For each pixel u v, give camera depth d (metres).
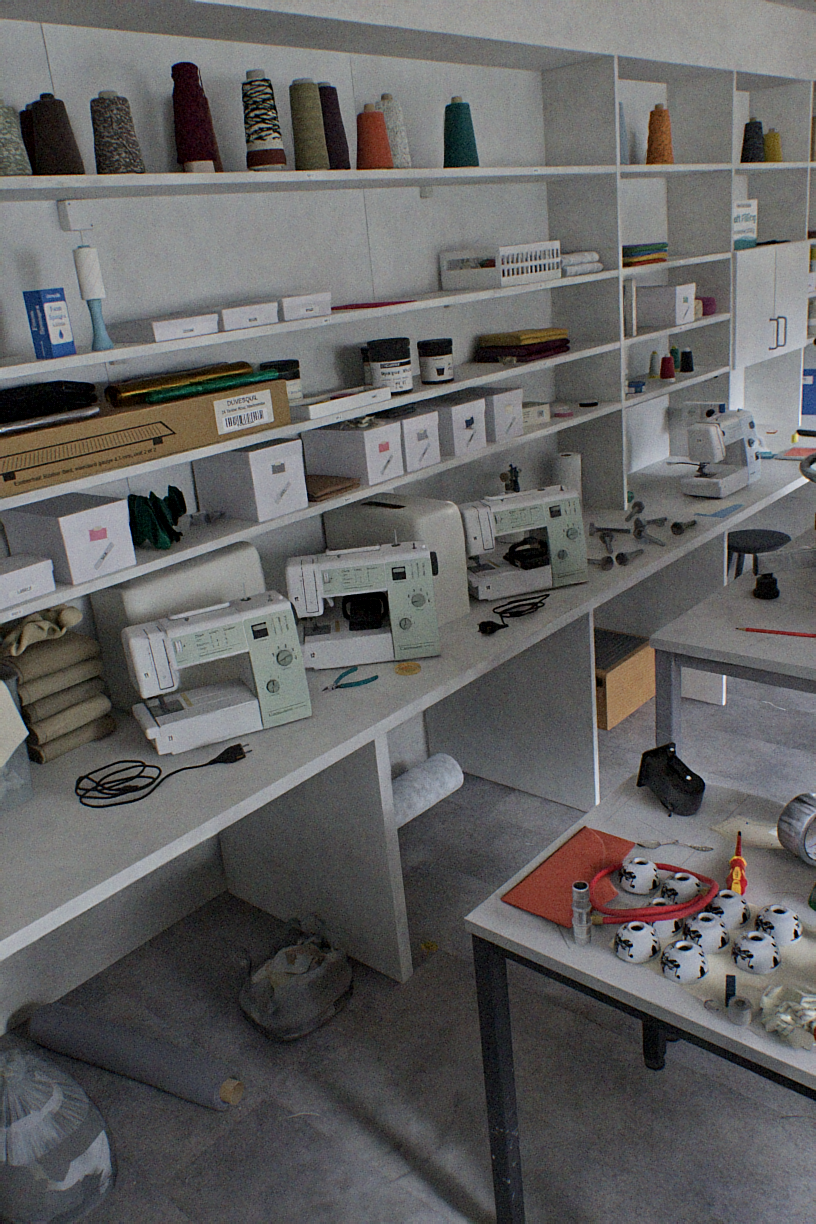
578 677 3.109
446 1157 2.082
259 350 2.803
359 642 2.641
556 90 3.544
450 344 3.012
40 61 2.222
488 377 3.129
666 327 4.002
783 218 4.839
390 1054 2.363
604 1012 2.424
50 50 2.235
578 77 3.477
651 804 1.904
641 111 4.085
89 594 2.517
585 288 3.709
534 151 3.597
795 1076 1.296
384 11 2.571
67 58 2.266
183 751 2.282
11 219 2.227
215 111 2.578
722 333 4.372
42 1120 1.999
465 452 3.133
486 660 2.637
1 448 2.010
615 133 3.452
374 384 2.899
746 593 2.179
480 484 3.657
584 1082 2.231
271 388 2.508
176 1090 2.256
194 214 2.578
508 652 2.708
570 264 3.460
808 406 5.314
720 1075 2.214
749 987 1.428
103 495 2.504
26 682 2.235
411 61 3.072
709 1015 1.387
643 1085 2.208
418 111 3.128
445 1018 2.456
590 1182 1.996
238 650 2.295
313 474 2.923
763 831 1.779
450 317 3.391
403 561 2.621
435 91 3.171
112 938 2.757
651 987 1.448
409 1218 1.959
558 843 1.812
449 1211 1.965
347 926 2.665
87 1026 2.414
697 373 4.279
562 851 1.775
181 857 2.896
